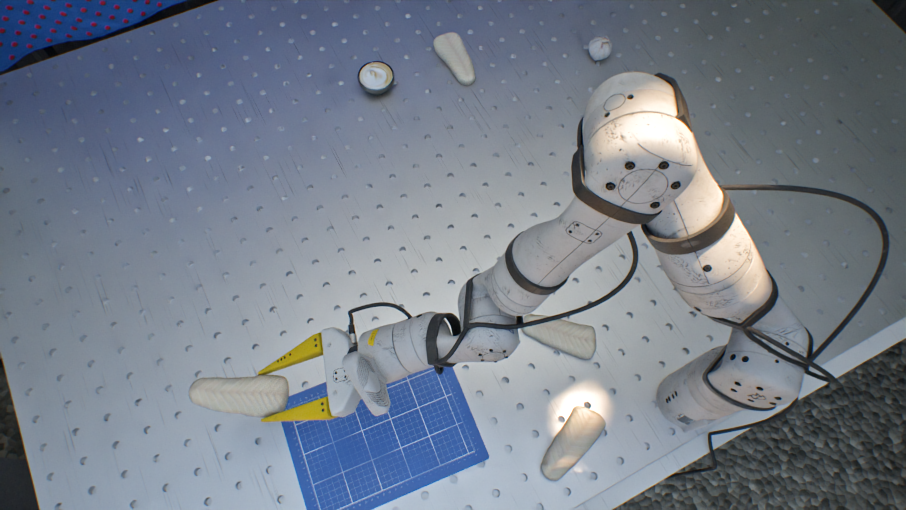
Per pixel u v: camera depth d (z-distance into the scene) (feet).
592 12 4.607
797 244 3.903
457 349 2.482
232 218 3.914
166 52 4.396
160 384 3.500
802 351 2.543
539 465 3.366
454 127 4.198
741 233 2.072
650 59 4.447
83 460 3.369
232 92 4.275
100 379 3.506
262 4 4.581
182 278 3.746
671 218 2.060
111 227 3.868
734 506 5.777
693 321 3.696
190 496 3.278
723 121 4.252
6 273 3.740
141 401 3.501
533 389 3.524
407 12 4.578
